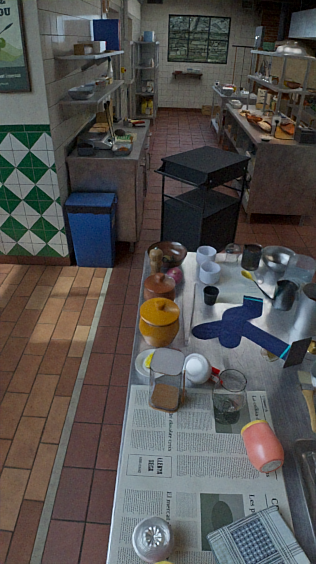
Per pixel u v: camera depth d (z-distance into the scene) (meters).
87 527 1.407
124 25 5.184
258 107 4.945
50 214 2.737
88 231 2.797
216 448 0.848
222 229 2.916
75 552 1.321
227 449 0.846
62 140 2.620
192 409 0.939
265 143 3.238
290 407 0.947
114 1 4.354
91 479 1.583
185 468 0.805
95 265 3.013
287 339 1.164
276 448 0.765
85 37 3.050
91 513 1.456
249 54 8.383
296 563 0.614
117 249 3.291
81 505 1.482
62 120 2.585
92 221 2.737
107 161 2.711
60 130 2.555
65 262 3.014
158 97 9.133
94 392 1.987
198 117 8.674
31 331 2.375
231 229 3.038
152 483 0.774
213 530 0.692
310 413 0.923
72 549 1.330
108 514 1.456
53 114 2.370
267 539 0.657
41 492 1.519
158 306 1.064
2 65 2.078
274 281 1.437
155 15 7.939
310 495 0.745
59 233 2.839
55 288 2.776
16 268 2.993
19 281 2.839
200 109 9.277
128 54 5.387
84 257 2.963
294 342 0.993
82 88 2.602
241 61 8.496
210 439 0.868
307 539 0.671
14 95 2.204
